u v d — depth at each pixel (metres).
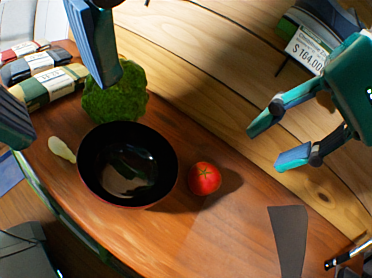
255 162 0.464
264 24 0.292
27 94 0.264
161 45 0.420
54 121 0.300
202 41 0.371
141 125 0.291
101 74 0.067
